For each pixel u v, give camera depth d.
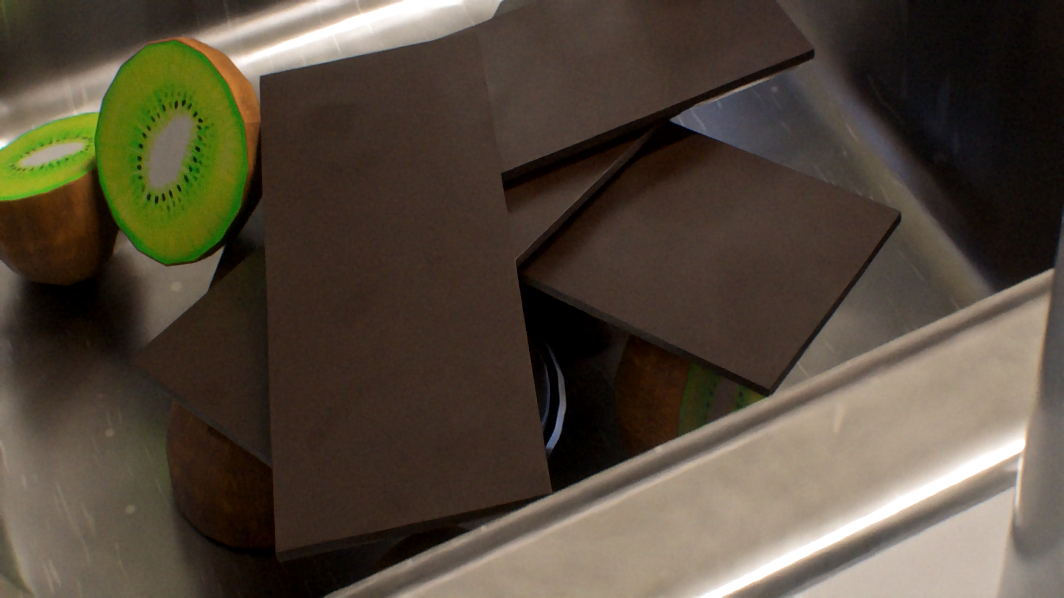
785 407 0.387
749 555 0.356
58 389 0.626
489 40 0.646
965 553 0.363
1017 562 0.303
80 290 0.654
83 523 0.591
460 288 0.552
